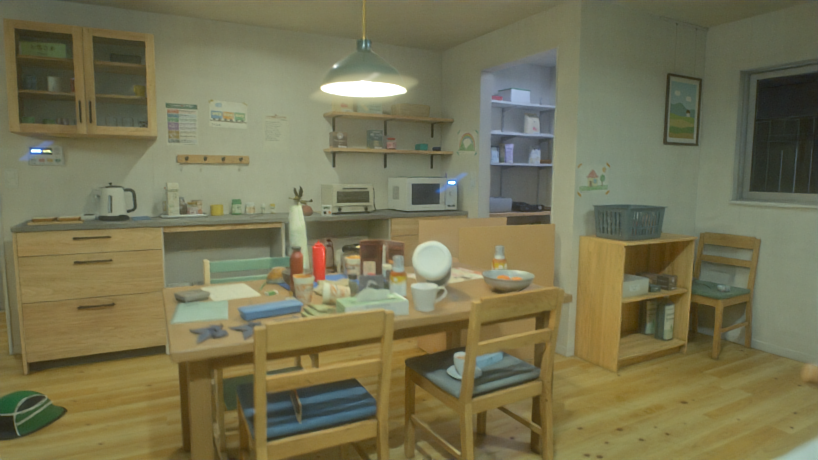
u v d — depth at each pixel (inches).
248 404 63.86
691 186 145.91
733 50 136.11
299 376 56.04
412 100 171.64
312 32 152.16
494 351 67.83
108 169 131.53
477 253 116.39
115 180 132.54
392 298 68.98
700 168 146.24
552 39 127.93
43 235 111.65
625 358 118.63
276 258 92.42
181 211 136.76
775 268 129.21
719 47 139.49
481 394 74.77
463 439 67.54
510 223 197.01
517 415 80.71
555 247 130.38
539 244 124.11
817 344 121.19
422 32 151.54
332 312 68.44
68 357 118.40
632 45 128.54
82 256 115.67
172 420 93.12
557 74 126.75
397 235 154.11
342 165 162.14
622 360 120.60
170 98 136.81
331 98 158.22
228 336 58.21
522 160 196.76
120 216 124.84
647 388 108.87
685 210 145.65
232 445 84.84
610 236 119.69
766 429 90.60
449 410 98.53
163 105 136.17
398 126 170.13
